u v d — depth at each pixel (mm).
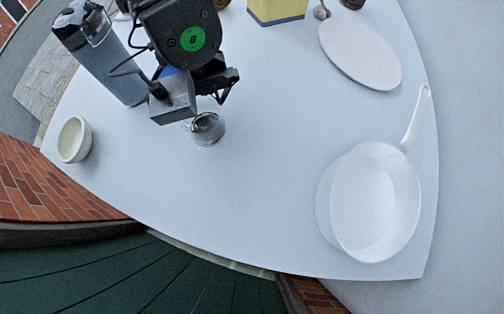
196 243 294
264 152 342
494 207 136
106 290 311
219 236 299
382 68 397
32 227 250
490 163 176
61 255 307
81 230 456
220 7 440
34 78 1432
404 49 447
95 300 248
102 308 238
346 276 272
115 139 348
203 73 241
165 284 502
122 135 351
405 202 274
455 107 326
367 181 320
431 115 374
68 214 459
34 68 1505
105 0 1832
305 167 334
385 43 421
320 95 378
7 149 428
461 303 105
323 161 337
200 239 297
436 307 166
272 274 927
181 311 386
